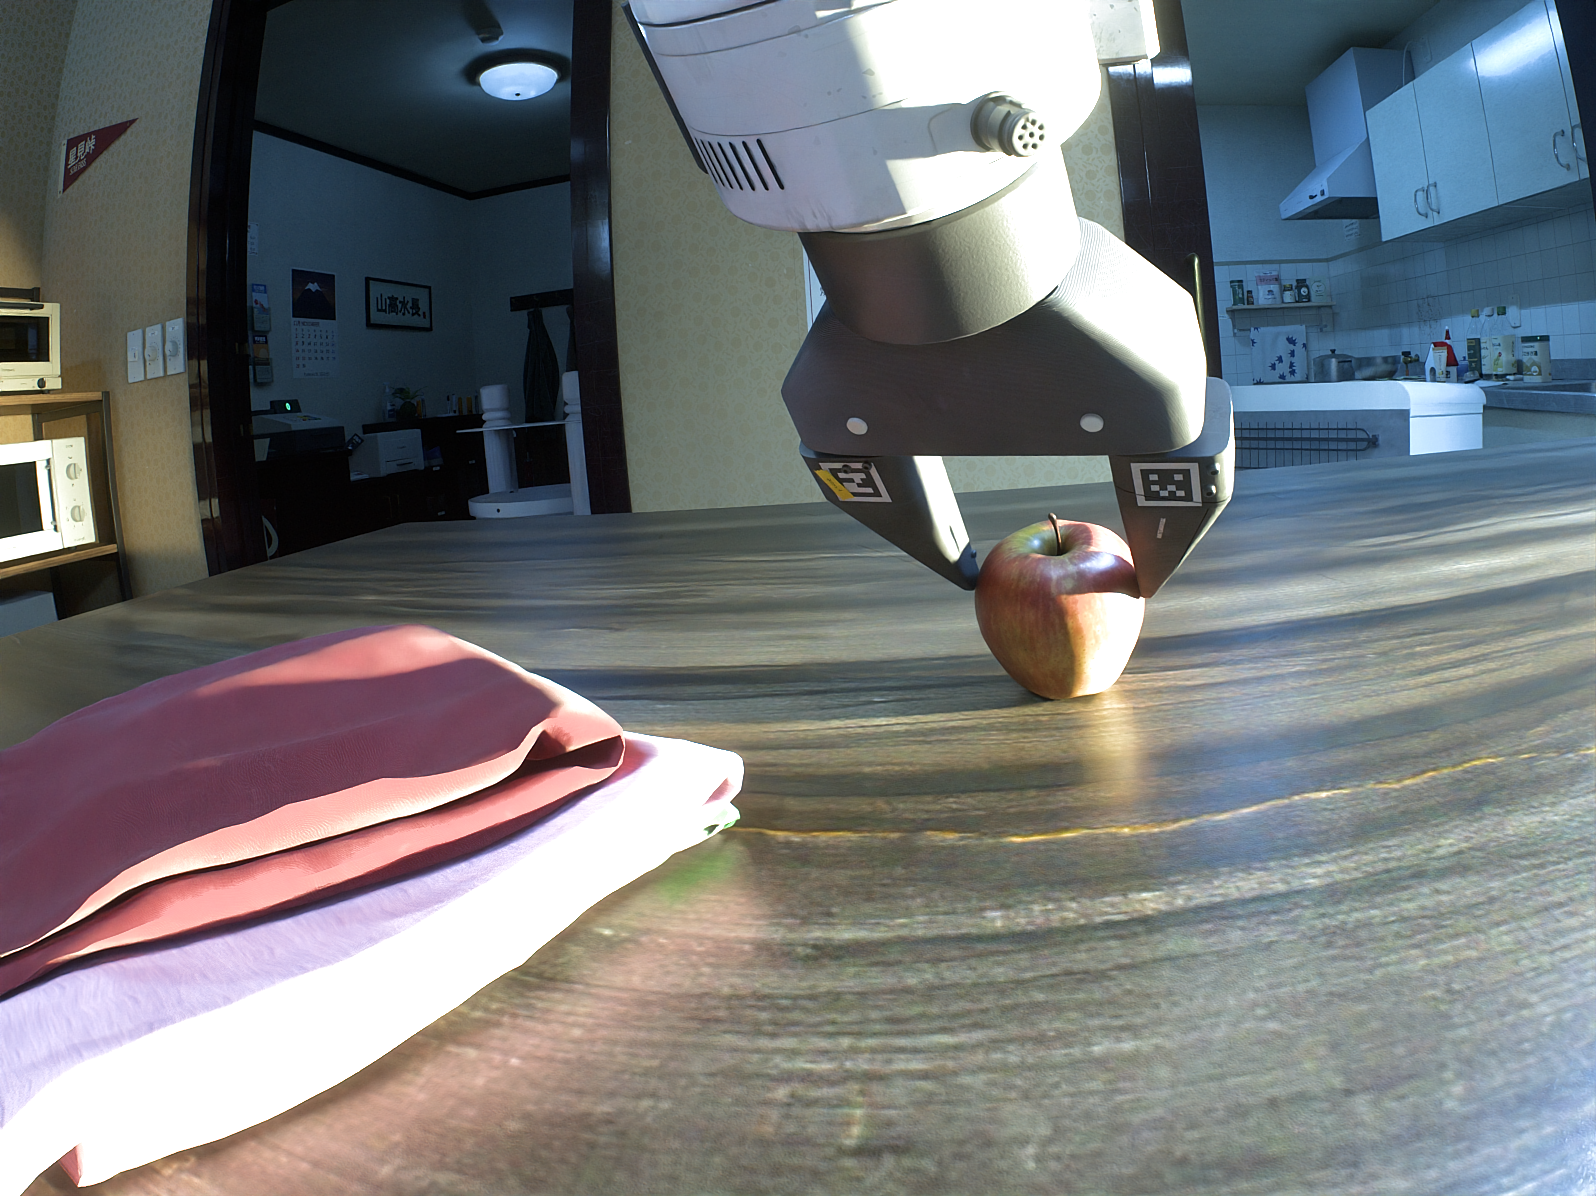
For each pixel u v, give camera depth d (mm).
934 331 190
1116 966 150
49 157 1402
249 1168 69
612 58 1345
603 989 145
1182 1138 100
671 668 367
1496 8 2519
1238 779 225
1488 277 2931
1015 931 166
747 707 316
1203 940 154
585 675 358
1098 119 1325
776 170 153
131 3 1372
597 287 1357
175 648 367
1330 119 3612
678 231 1359
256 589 540
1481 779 195
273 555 2638
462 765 163
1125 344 197
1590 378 2307
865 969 155
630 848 173
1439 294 3345
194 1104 70
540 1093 111
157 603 477
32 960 74
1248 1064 115
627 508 1377
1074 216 200
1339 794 206
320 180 3430
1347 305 4356
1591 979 107
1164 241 1325
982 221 174
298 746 180
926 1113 113
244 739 195
